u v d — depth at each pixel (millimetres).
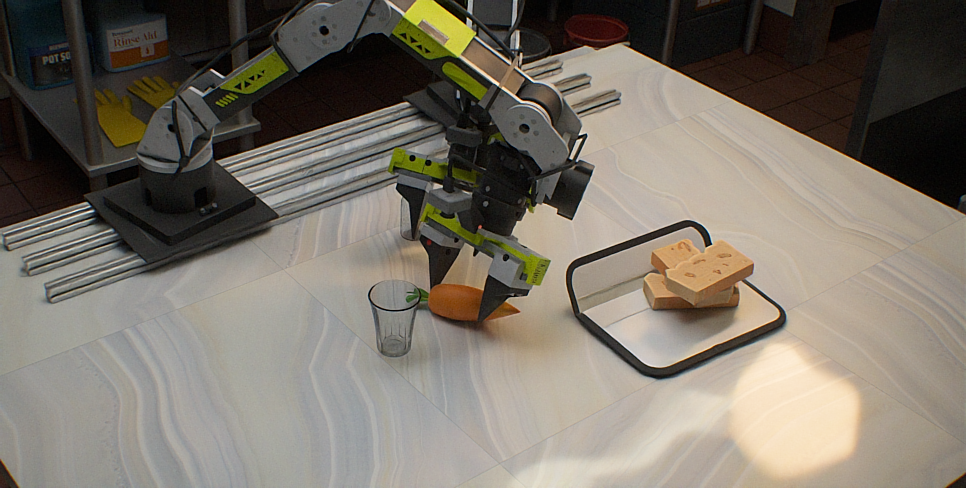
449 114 1813
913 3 2647
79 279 1443
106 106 3042
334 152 1760
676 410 1314
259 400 1304
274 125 3559
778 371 1376
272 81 1390
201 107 1446
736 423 1300
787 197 1698
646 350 1381
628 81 1990
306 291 1473
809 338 1429
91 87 2711
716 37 4016
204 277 1490
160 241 1505
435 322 1430
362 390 1324
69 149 2876
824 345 1419
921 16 2692
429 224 1449
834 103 3805
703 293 1394
